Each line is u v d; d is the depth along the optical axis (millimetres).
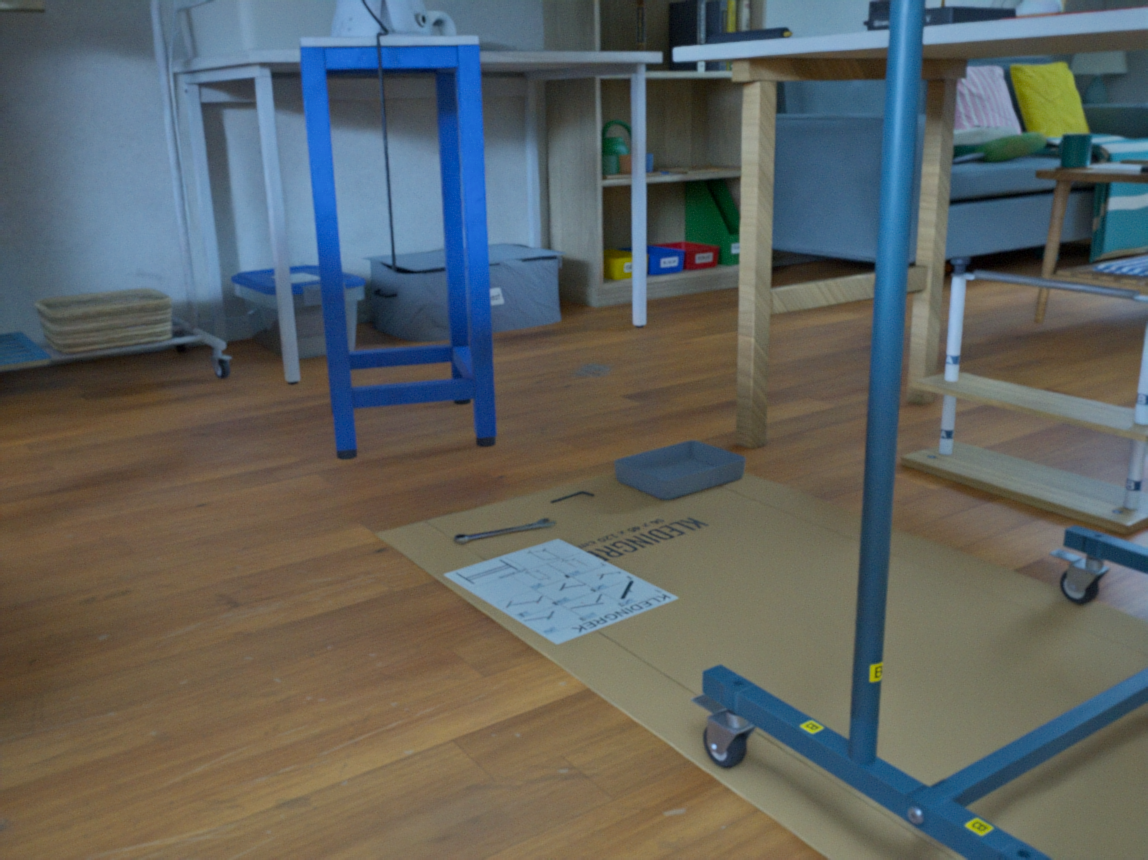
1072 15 1398
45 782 1135
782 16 4245
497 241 3751
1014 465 1977
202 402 2607
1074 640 1370
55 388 2774
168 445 2276
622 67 3181
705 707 1125
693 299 3809
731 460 2004
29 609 1534
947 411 2022
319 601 1537
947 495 1888
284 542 1750
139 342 2781
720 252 4028
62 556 1716
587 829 1041
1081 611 1446
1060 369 2728
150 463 2162
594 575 1590
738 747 1103
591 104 3519
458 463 2118
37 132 2888
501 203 3726
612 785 1107
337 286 2059
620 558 1649
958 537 1707
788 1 4245
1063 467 2015
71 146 2941
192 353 3141
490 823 1053
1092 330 3165
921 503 1853
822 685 1279
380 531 1787
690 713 1227
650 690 1277
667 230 4146
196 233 3177
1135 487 1748
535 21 3645
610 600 1509
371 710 1256
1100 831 1015
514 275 3327
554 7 3591
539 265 3381
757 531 1739
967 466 1977
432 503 1907
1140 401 1713
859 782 953
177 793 1111
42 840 1044
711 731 1114
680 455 2070
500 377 2780
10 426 2443
